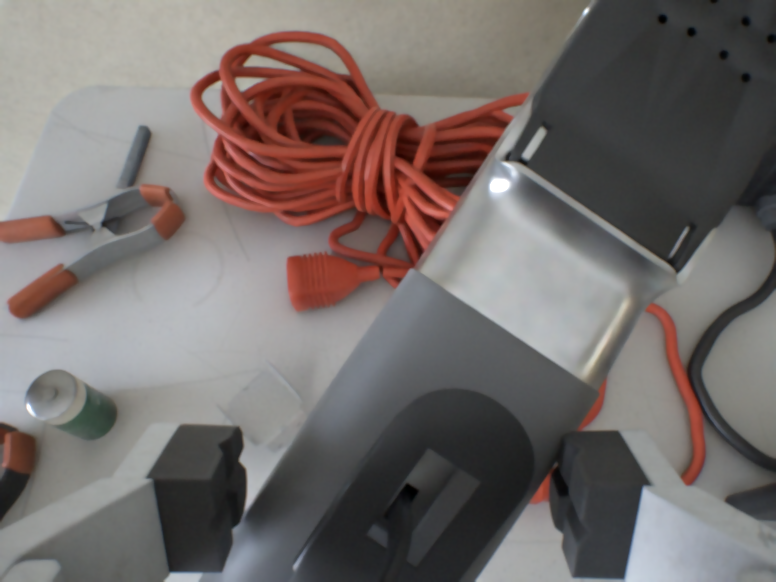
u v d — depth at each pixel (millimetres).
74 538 74
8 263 483
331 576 86
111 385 436
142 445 92
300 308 447
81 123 547
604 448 93
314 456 96
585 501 85
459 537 84
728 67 95
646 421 417
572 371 95
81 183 517
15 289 472
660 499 81
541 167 94
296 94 467
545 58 618
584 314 96
